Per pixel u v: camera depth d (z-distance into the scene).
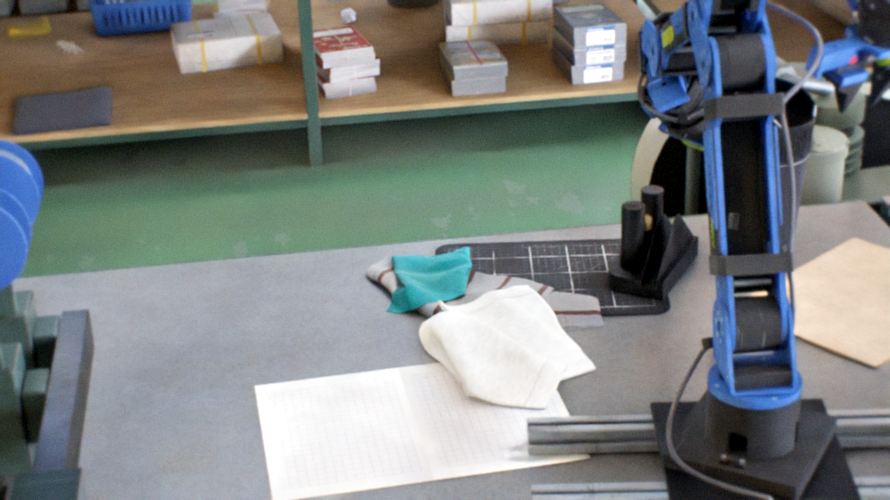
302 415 1.734
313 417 1.729
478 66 4.774
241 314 1.960
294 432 1.702
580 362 1.812
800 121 2.055
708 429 1.558
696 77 1.803
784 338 1.516
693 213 2.656
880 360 1.793
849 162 2.398
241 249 4.269
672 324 1.897
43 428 1.483
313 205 4.523
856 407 1.710
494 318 1.890
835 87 1.757
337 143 4.961
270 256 2.111
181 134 4.694
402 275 1.997
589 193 4.533
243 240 4.322
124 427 1.725
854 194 2.351
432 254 2.099
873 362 1.789
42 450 1.448
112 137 4.667
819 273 1.999
